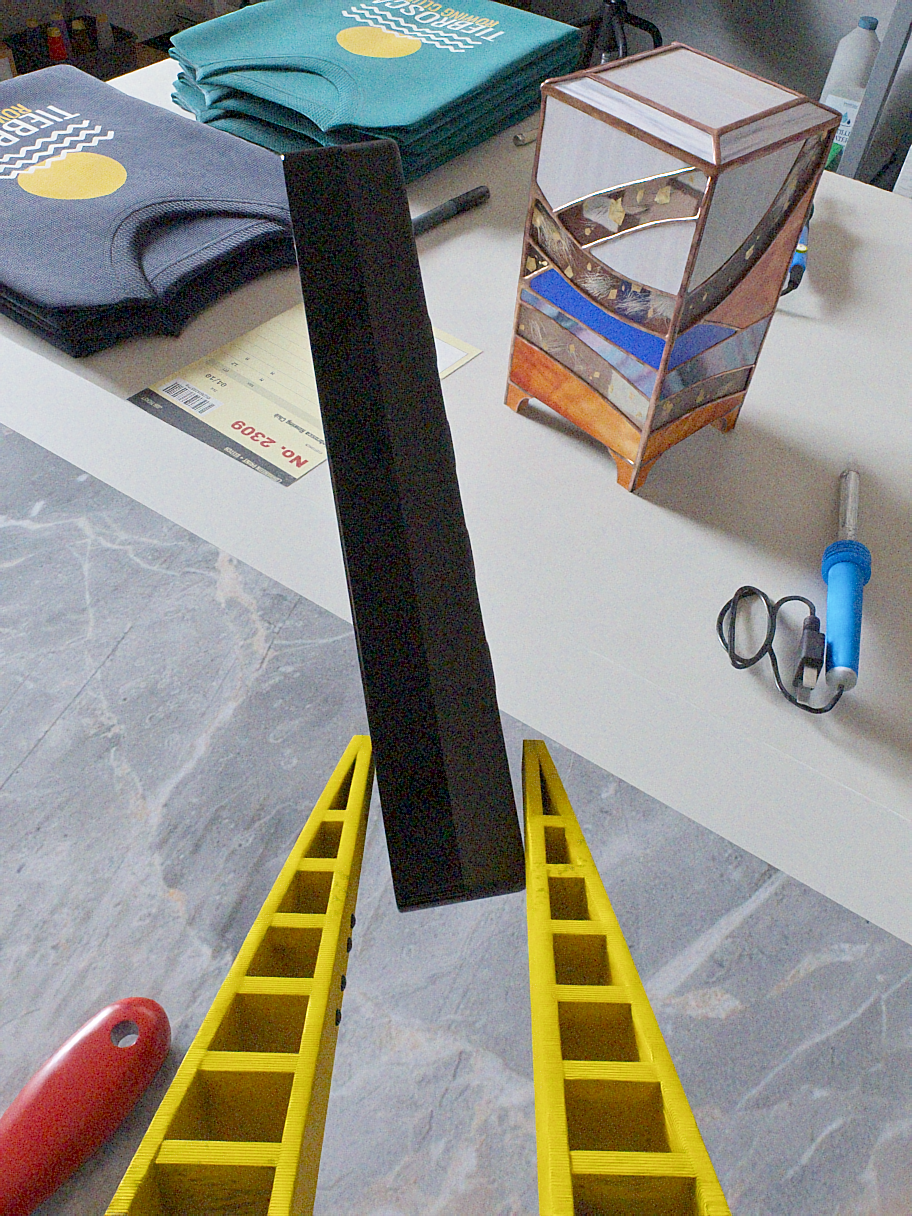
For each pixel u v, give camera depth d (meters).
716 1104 0.335
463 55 0.992
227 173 0.842
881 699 0.565
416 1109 0.326
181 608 0.459
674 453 0.697
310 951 0.161
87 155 0.836
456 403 0.715
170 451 0.534
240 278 0.788
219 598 0.465
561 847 0.184
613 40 2.447
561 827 0.182
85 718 0.416
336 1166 0.314
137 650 0.441
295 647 0.450
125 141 0.860
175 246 0.772
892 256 0.913
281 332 0.754
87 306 0.696
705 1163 0.124
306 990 0.147
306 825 0.180
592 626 0.584
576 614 0.589
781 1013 0.357
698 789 0.420
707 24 2.728
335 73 0.943
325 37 0.993
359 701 0.433
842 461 0.707
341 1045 0.338
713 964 0.367
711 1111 0.334
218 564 0.479
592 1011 0.147
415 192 0.920
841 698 0.563
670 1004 0.356
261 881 0.374
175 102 0.996
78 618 0.450
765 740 0.540
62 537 0.483
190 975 0.349
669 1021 0.352
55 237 0.752
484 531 0.630
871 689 0.570
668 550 0.632
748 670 0.571
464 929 0.368
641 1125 0.139
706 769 0.427
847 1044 0.352
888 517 0.670
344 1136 0.319
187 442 0.540
